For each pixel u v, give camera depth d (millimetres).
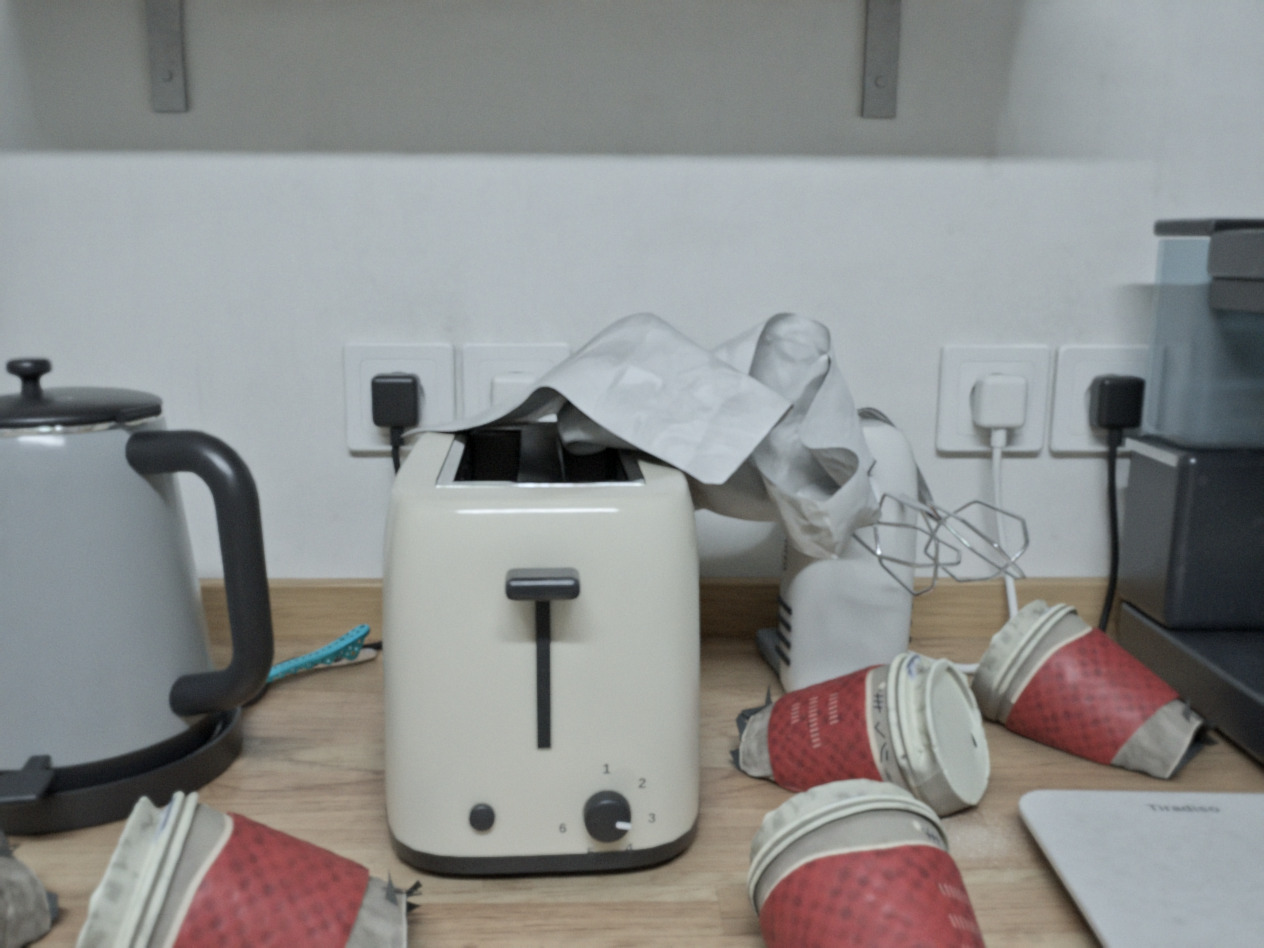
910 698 617
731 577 910
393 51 829
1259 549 774
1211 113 851
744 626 902
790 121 845
